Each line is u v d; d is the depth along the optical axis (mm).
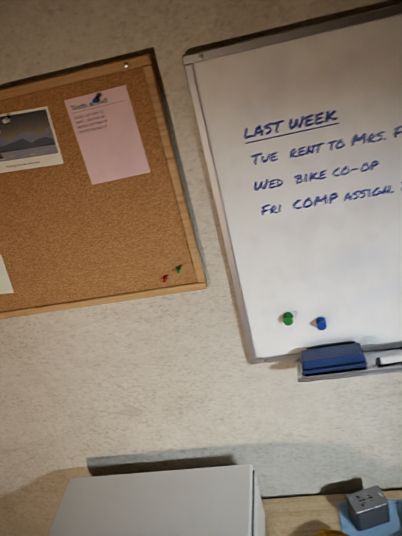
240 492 1109
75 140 951
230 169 940
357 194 934
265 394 1164
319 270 1005
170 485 1167
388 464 1211
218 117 904
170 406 1209
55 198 1005
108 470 1321
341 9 825
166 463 1288
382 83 851
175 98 912
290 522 1209
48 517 1424
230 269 1022
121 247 1034
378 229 957
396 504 1184
